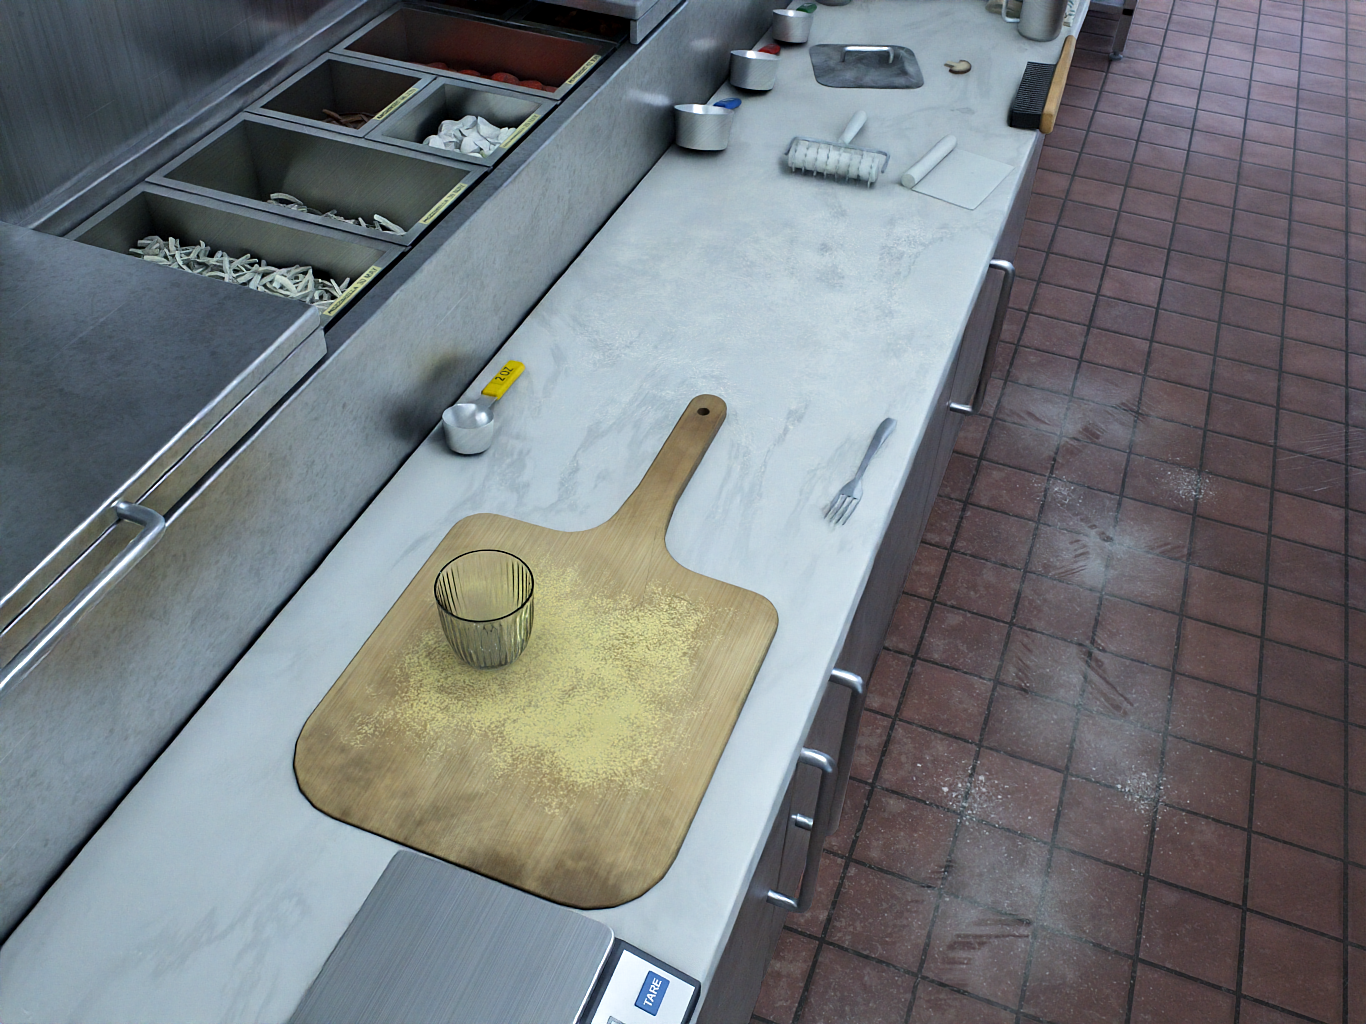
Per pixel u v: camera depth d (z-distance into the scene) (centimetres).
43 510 91.1
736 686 111.1
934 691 228.5
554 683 110.7
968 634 238.6
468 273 135.3
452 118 157.7
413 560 122.6
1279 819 211.0
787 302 156.5
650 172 178.9
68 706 93.2
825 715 148.3
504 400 140.9
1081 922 196.3
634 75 164.6
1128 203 357.9
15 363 103.4
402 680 110.7
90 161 130.4
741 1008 149.9
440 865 93.1
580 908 96.4
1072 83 413.5
